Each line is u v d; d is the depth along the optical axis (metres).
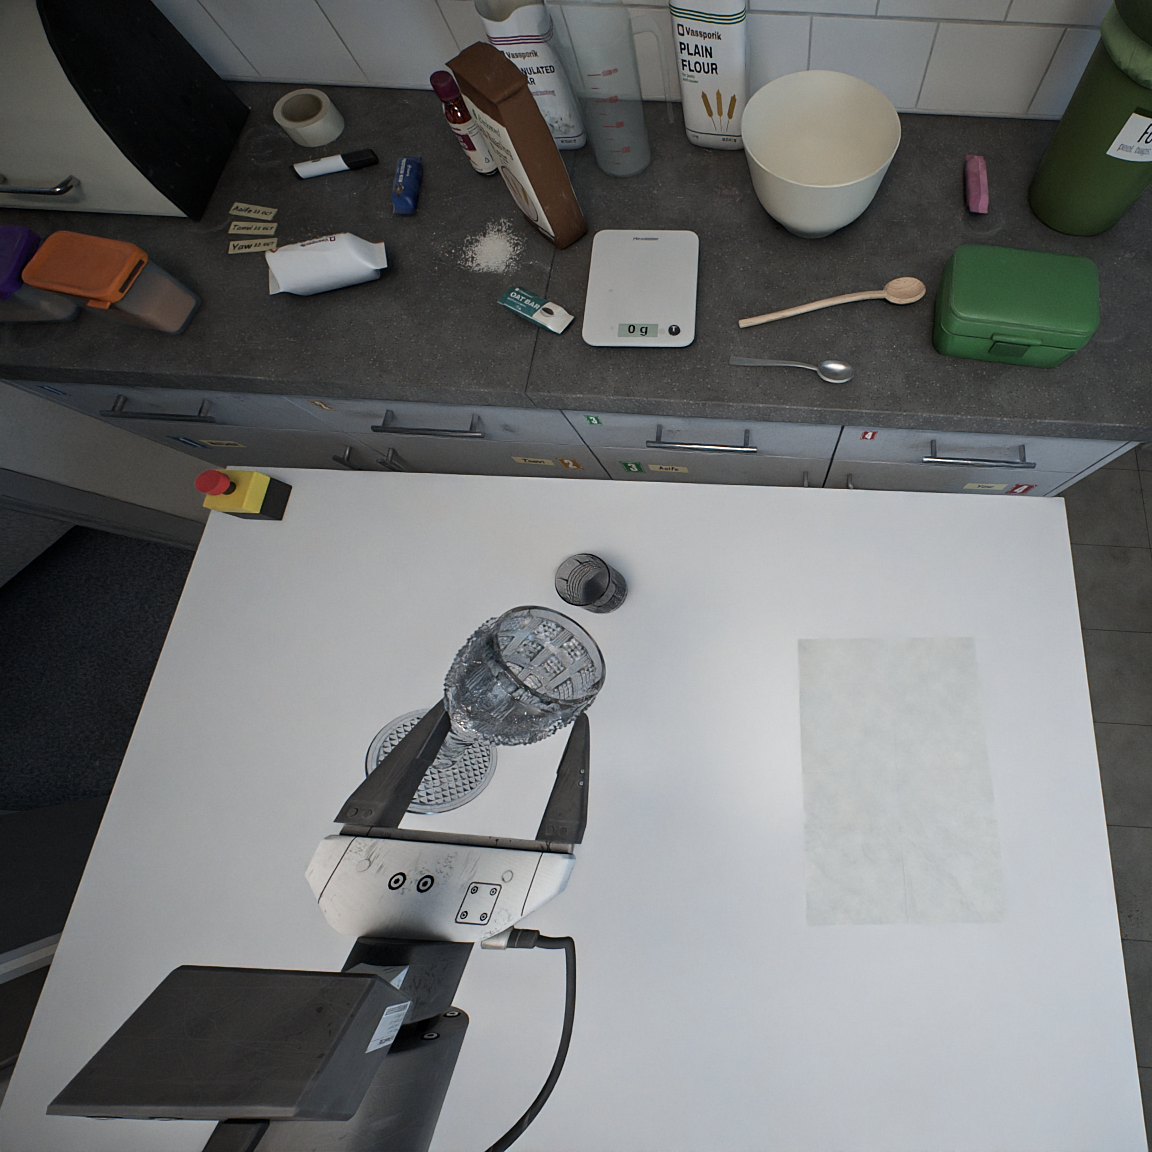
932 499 0.699
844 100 0.594
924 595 0.663
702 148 0.685
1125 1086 0.525
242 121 0.689
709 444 0.695
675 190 0.665
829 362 0.585
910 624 0.653
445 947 0.208
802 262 0.635
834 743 0.613
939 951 0.557
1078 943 0.559
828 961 0.554
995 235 0.648
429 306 0.615
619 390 0.585
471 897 0.222
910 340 0.605
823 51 0.643
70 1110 0.112
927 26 0.612
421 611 0.654
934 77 0.663
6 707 1.359
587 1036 0.535
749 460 0.804
